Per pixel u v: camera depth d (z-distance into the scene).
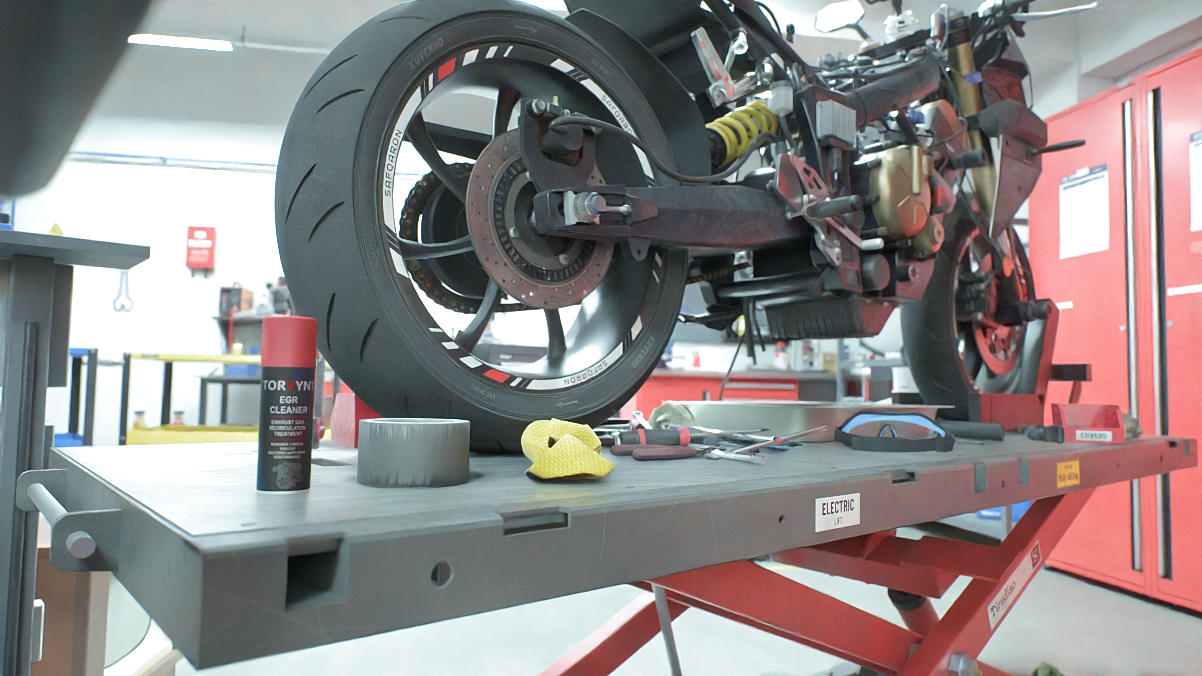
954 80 1.800
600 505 0.619
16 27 0.155
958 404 1.857
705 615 2.660
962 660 1.174
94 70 0.172
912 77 1.506
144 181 5.163
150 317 5.124
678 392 5.055
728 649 2.318
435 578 0.692
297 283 0.872
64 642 1.503
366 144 0.852
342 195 0.835
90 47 0.159
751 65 1.380
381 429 0.683
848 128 1.312
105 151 5.131
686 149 1.267
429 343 0.897
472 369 0.939
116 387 5.066
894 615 2.703
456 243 1.005
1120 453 1.446
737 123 1.361
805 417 1.337
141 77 5.194
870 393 5.804
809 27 3.430
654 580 0.873
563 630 2.468
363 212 0.847
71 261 1.171
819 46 3.540
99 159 5.122
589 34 1.198
